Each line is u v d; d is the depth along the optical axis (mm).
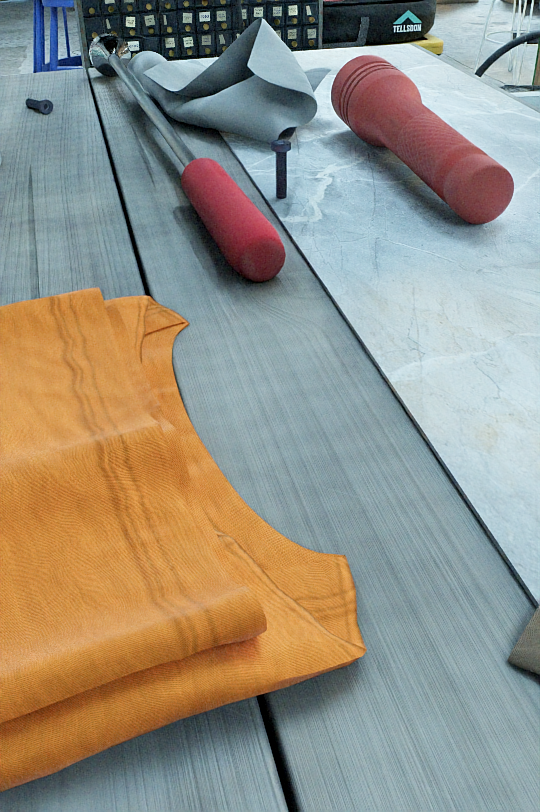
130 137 502
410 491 230
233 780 160
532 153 460
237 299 325
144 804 156
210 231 357
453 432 249
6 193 428
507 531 213
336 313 314
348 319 307
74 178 444
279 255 329
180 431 253
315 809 155
